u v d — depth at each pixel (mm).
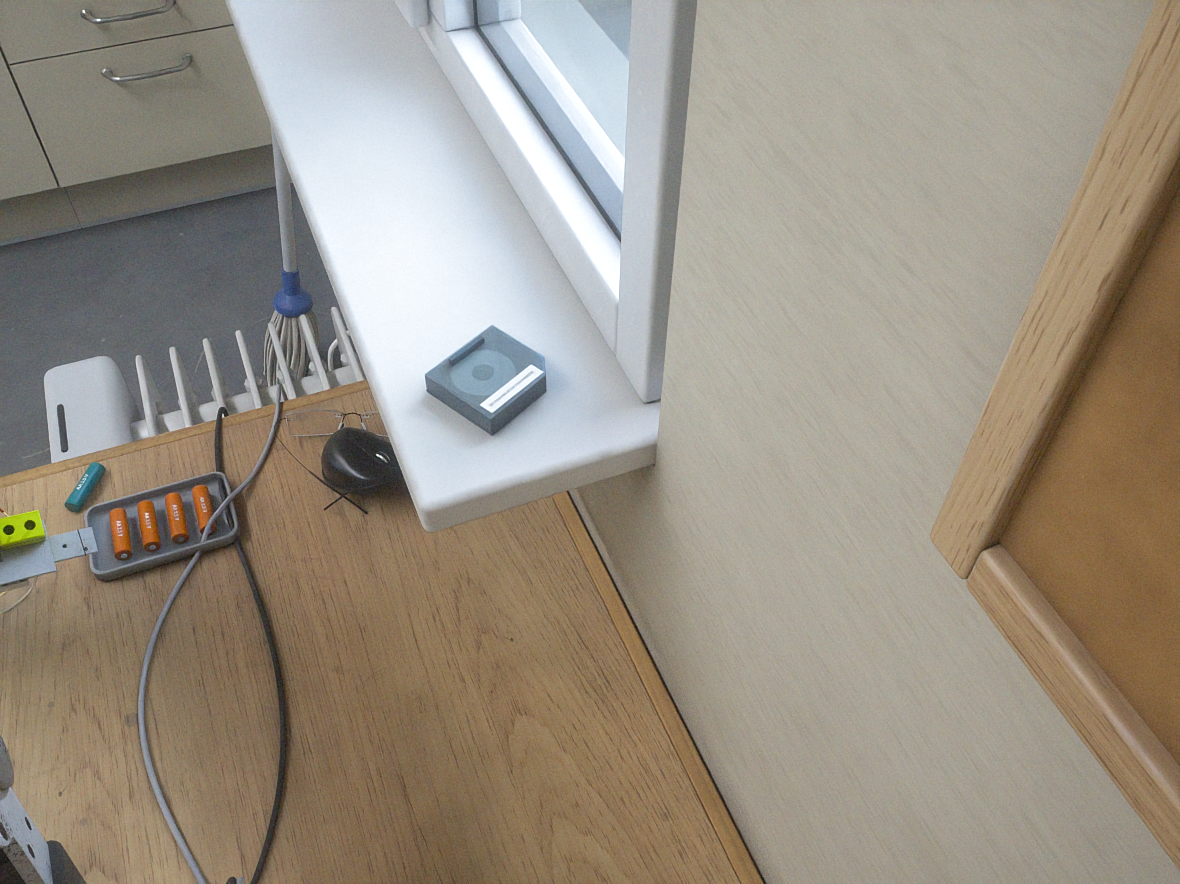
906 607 454
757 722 674
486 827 771
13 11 1979
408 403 720
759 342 517
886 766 516
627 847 763
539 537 943
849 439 460
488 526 950
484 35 941
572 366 746
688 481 669
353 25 1062
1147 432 277
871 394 432
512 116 865
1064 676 325
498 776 797
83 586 902
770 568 583
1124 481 289
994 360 353
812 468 501
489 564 923
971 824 453
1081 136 290
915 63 348
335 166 901
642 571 826
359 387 1062
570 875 749
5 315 2213
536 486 689
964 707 432
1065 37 286
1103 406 289
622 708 835
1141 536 289
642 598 848
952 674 434
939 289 370
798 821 654
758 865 757
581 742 816
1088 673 319
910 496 426
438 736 817
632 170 618
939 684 446
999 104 317
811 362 473
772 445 536
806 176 432
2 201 2295
